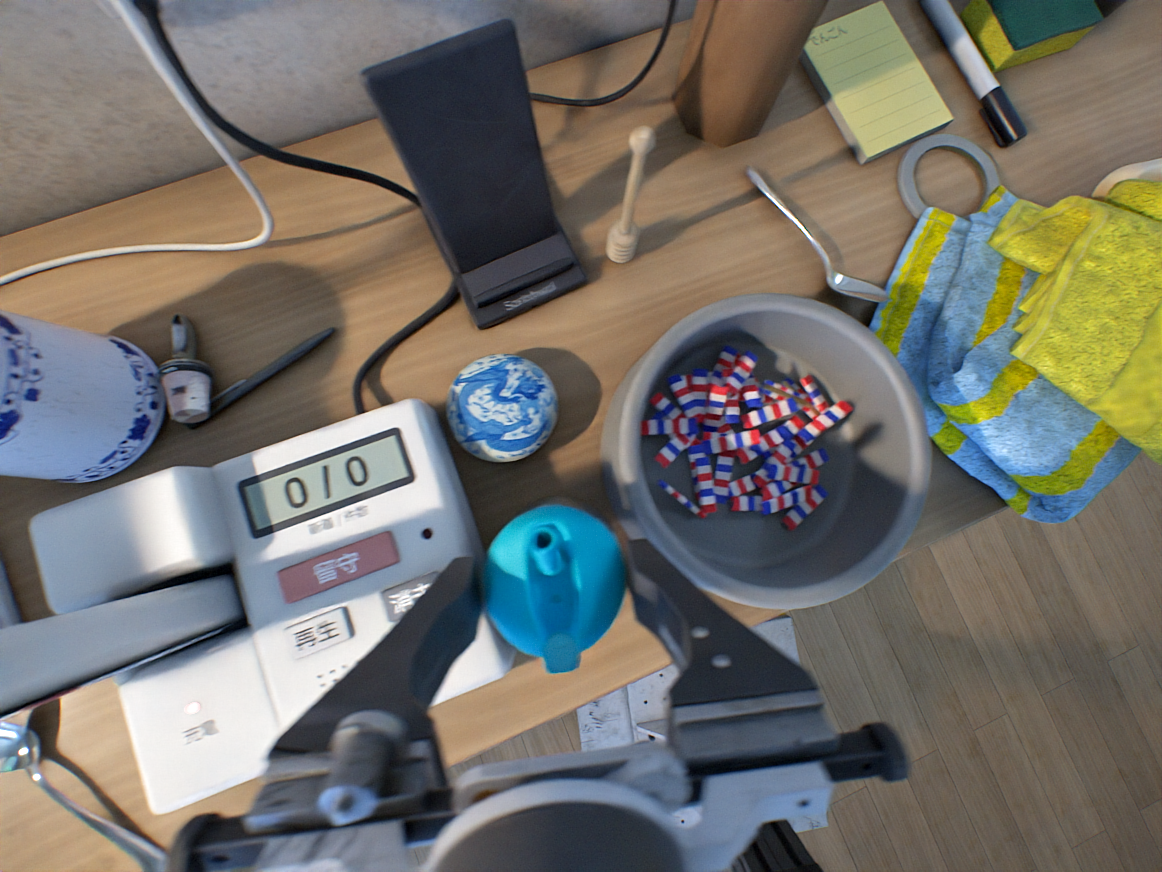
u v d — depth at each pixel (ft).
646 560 0.596
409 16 0.937
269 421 1.001
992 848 3.838
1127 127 1.217
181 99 0.640
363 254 1.057
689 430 0.936
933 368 0.998
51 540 0.747
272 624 0.817
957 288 1.034
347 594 0.830
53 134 0.888
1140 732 4.022
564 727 3.756
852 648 3.964
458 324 1.051
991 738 3.943
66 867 0.882
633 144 0.748
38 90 0.816
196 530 0.769
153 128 0.947
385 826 0.353
